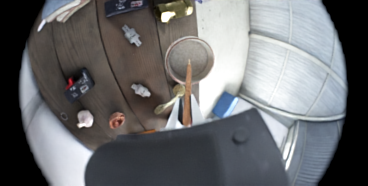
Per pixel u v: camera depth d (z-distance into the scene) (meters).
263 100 2.106
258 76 2.043
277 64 1.437
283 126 1.545
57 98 0.104
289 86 1.290
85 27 0.108
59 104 0.112
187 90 0.112
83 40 0.121
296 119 1.166
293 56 0.986
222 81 1.839
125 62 0.221
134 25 0.187
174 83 0.350
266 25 1.252
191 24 0.273
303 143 0.562
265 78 1.871
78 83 0.140
